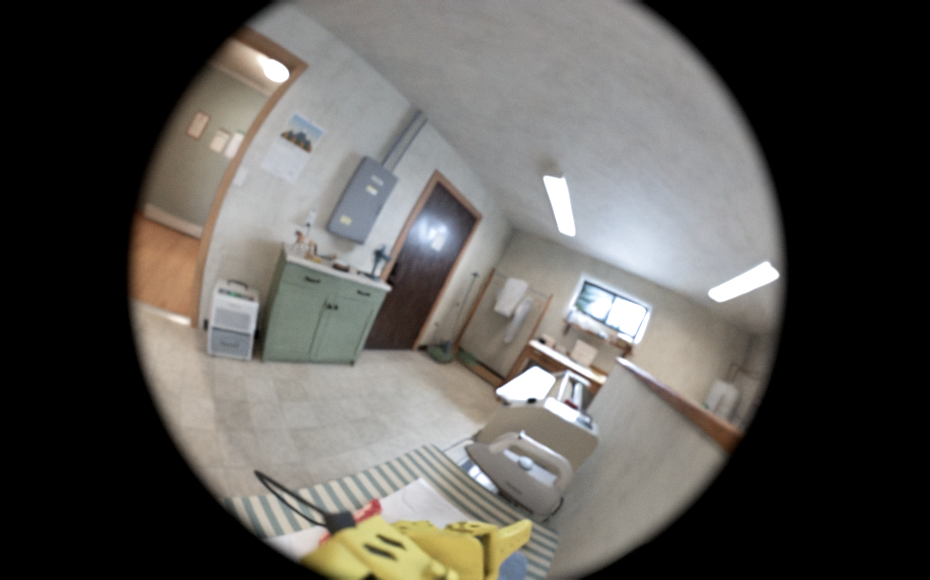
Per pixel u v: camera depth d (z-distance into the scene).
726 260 0.942
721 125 0.332
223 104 1.227
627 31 0.314
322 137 1.211
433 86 1.256
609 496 0.283
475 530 0.059
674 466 0.167
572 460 0.506
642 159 0.943
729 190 0.545
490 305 3.763
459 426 1.740
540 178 1.906
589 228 2.280
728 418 0.819
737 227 0.647
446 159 2.157
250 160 0.894
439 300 2.984
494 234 3.419
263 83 1.413
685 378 1.752
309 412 1.059
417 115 1.625
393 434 1.297
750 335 1.144
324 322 1.476
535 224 3.138
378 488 0.243
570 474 0.309
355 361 1.867
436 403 1.974
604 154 1.137
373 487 0.241
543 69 0.772
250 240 1.096
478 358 3.611
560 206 2.093
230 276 1.035
